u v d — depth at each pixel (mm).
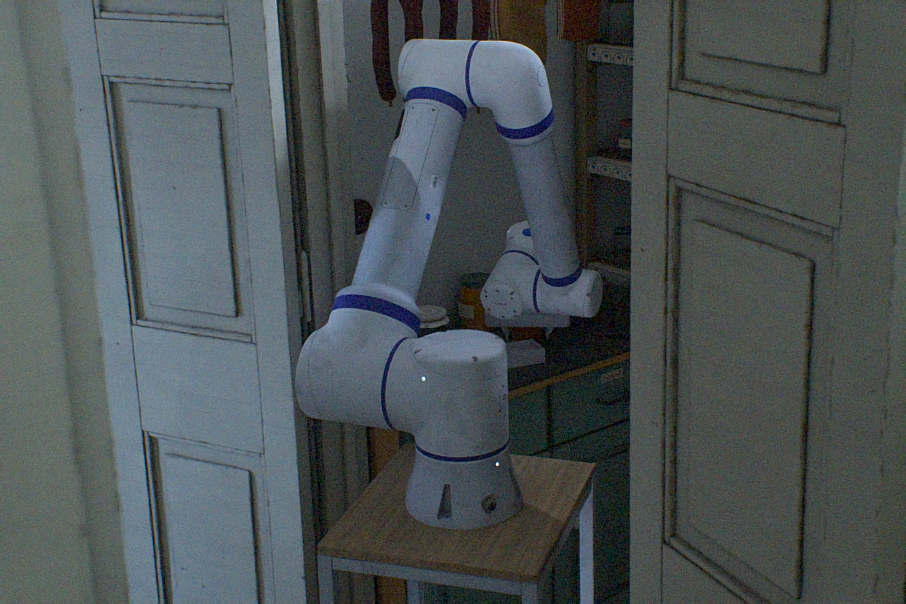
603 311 3366
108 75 2474
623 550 3291
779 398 1474
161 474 2717
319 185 2442
